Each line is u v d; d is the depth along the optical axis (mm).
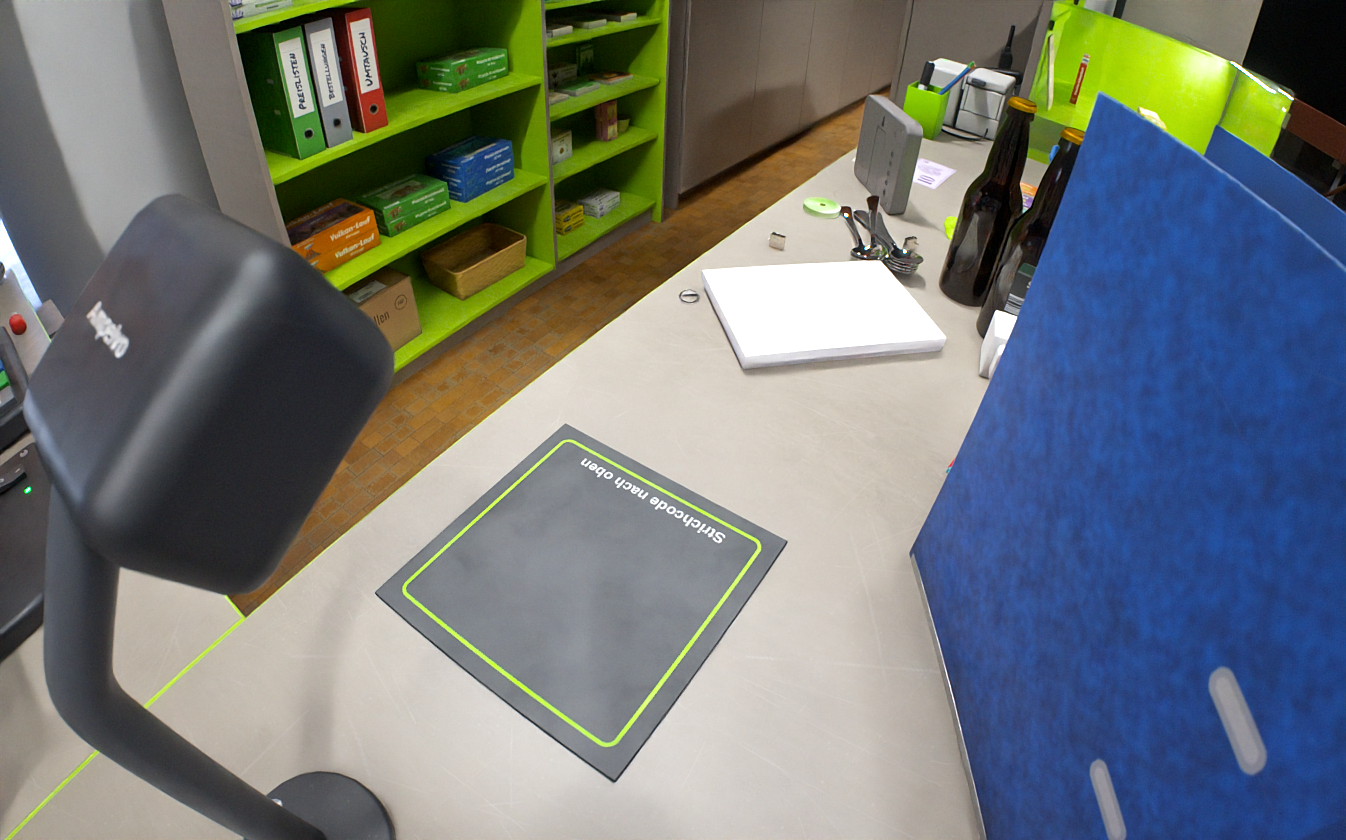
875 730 351
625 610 403
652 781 328
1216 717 161
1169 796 175
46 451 119
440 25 1874
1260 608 150
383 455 1798
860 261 700
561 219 2504
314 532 1588
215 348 117
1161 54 1214
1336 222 168
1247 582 156
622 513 459
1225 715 157
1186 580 184
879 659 385
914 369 597
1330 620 123
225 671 351
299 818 258
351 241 1693
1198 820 158
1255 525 155
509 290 2250
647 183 2785
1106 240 230
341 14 1305
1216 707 162
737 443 517
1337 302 124
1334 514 125
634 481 480
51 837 252
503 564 423
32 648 336
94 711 141
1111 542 228
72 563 127
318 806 290
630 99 2568
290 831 242
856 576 429
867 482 492
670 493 473
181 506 119
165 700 330
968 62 1555
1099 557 235
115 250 139
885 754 340
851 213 829
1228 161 221
